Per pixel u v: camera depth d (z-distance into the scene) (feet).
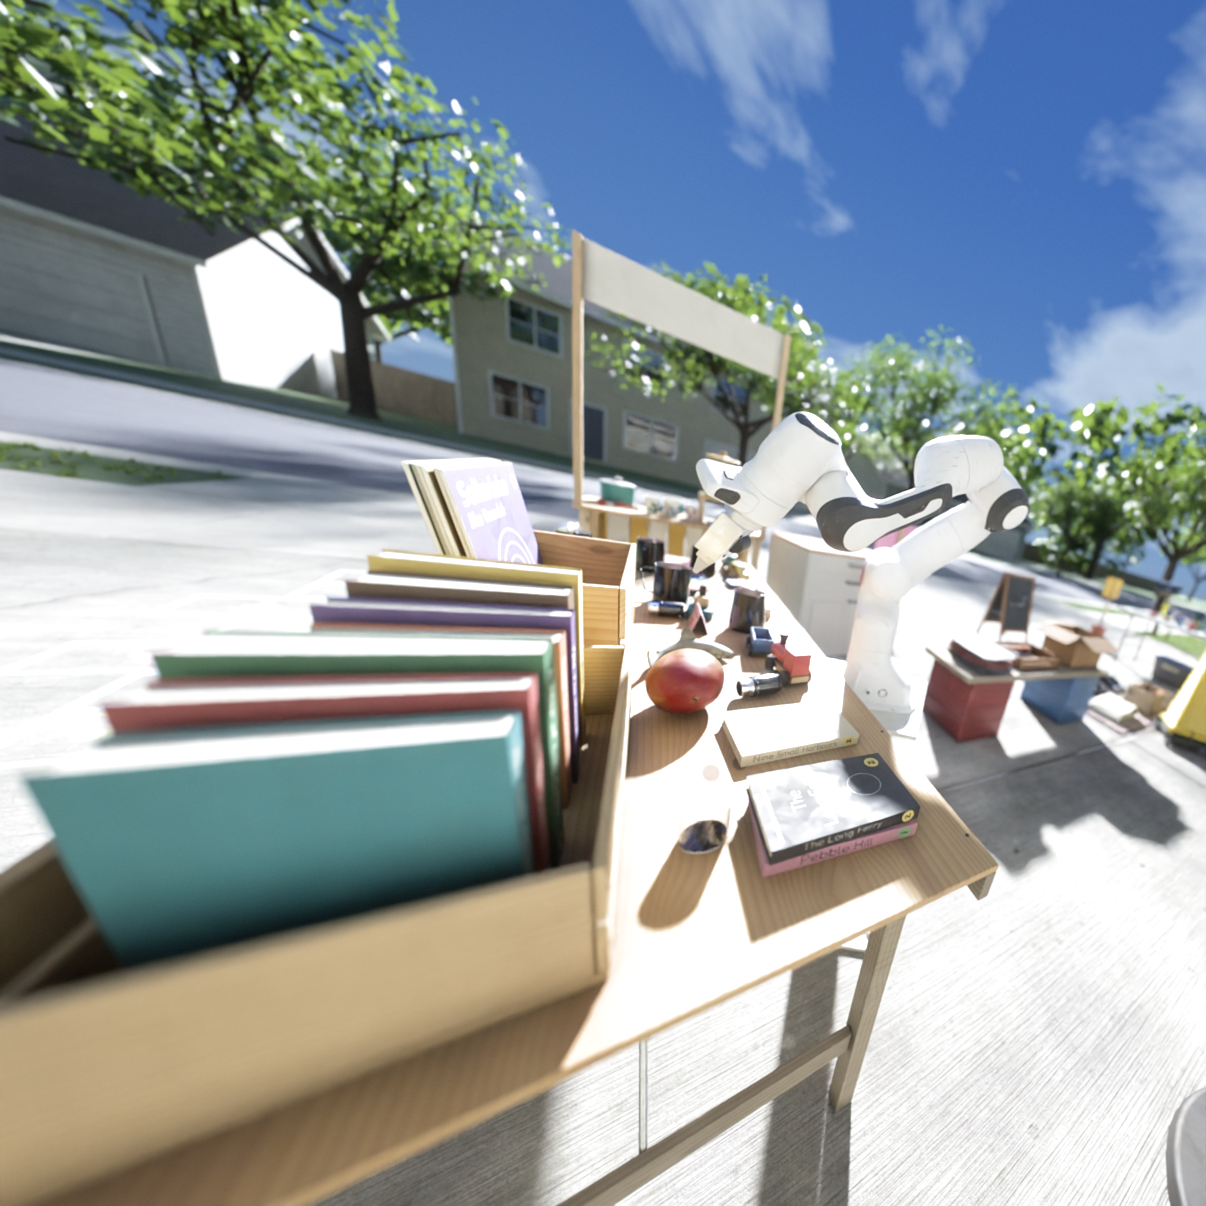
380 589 1.078
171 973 0.547
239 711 0.654
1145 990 3.708
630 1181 1.585
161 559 6.046
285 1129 0.658
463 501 1.628
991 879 1.694
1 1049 0.480
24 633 4.088
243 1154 0.626
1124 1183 2.454
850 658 3.229
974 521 3.016
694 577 4.341
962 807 5.587
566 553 2.609
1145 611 17.659
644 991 0.973
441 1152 1.922
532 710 0.913
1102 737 9.189
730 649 3.001
